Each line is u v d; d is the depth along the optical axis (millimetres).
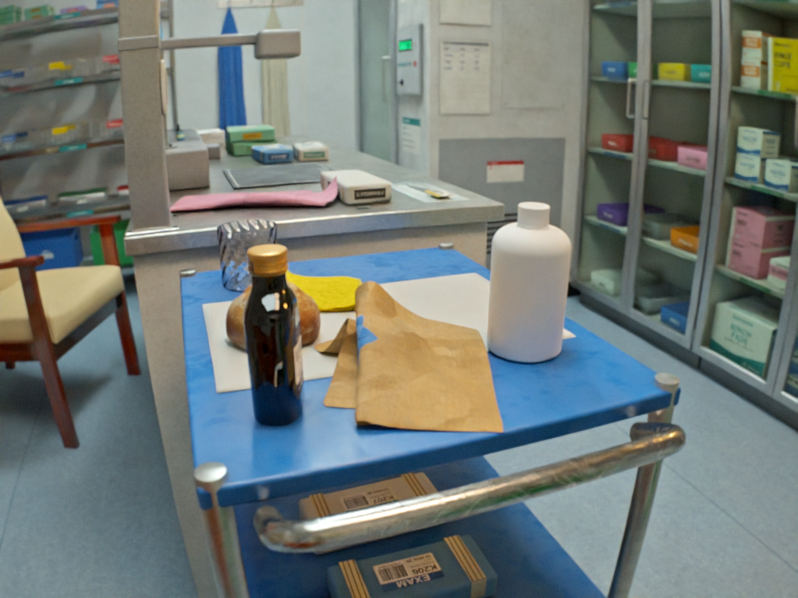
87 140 3326
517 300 587
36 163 3270
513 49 2753
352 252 1048
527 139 2925
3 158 2818
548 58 2825
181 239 935
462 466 971
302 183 1332
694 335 2378
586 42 2773
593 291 3027
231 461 451
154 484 1778
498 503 417
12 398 2242
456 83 2716
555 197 3080
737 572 1360
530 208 577
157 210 920
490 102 2799
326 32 3612
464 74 2714
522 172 2972
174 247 935
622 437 2013
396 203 1110
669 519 1596
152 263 940
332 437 485
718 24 1982
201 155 1296
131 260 3300
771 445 1896
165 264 948
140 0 808
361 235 1044
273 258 468
